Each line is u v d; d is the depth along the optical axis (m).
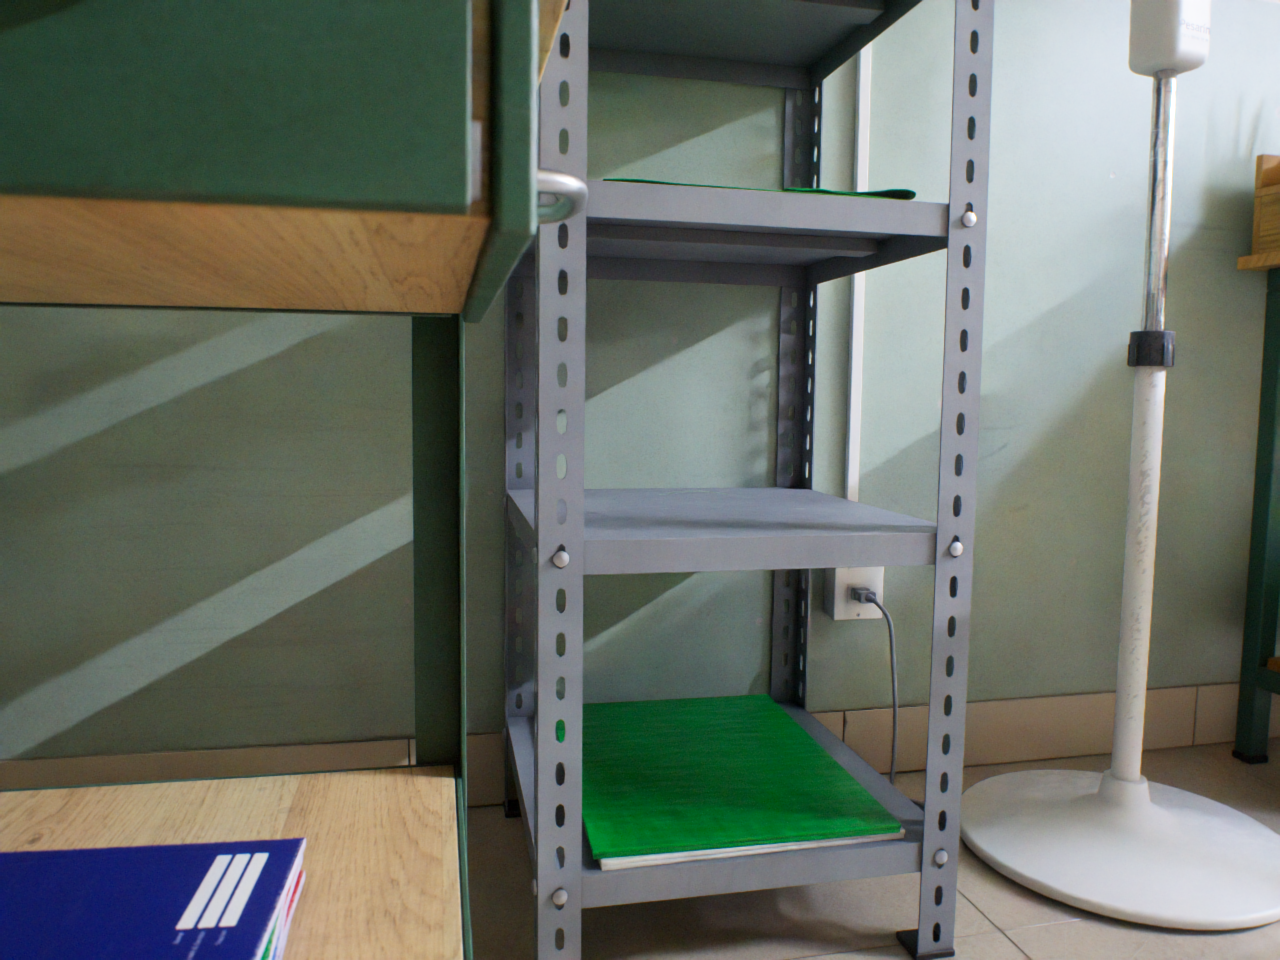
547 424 0.777
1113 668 1.425
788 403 1.269
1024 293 1.337
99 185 0.257
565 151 1.182
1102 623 1.414
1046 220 1.335
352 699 1.185
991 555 1.362
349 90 0.269
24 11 0.249
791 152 1.239
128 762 1.126
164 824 0.648
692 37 1.133
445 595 0.758
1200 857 1.034
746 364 1.258
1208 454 1.429
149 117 0.258
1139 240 1.370
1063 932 0.948
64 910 0.479
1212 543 1.445
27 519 1.086
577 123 0.761
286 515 1.149
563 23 0.752
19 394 1.073
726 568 0.824
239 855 0.542
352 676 1.182
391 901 0.556
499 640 1.219
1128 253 1.368
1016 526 1.367
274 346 1.129
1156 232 1.058
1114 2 1.328
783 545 0.834
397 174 0.273
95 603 1.110
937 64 1.279
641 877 0.833
